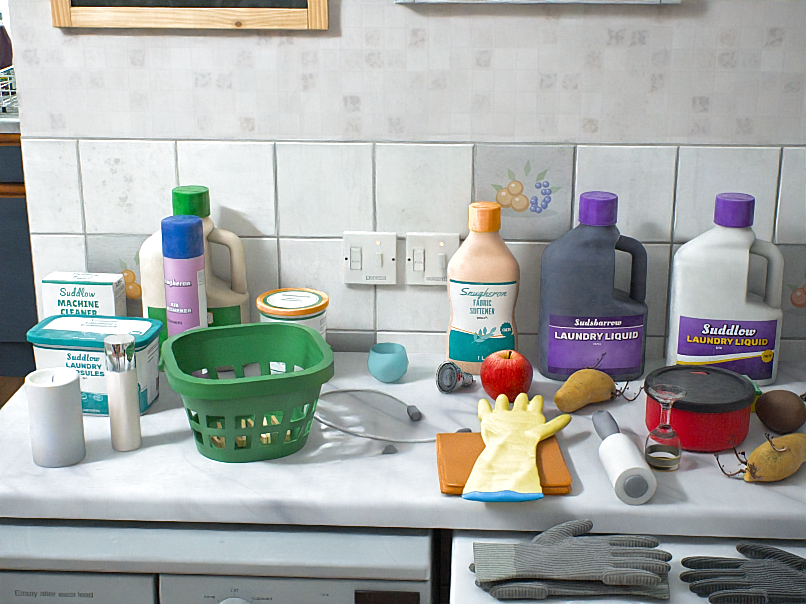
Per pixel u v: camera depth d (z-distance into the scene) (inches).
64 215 79.21
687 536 62.12
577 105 75.48
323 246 78.87
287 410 64.60
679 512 60.80
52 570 61.24
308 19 74.21
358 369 78.08
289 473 64.31
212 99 76.64
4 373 171.80
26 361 171.06
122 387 65.63
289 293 76.44
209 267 76.65
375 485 63.02
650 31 73.90
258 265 79.51
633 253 74.89
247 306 77.38
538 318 79.55
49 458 64.75
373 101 76.11
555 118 75.80
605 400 73.39
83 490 62.60
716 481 63.47
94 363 70.03
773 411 68.07
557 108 75.61
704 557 58.75
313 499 61.82
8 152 159.90
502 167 76.65
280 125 76.90
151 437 68.52
